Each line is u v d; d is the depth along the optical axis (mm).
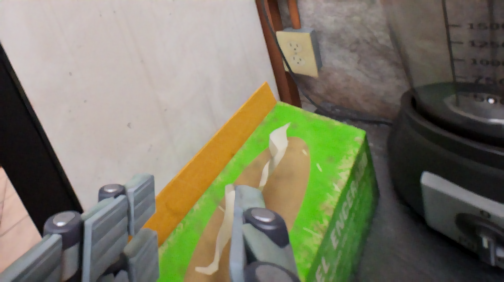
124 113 351
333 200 250
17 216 1521
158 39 386
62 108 303
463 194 233
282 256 68
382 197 324
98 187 327
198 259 240
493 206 218
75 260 77
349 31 435
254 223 77
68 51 308
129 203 108
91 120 323
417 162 273
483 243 213
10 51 273
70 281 74
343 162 283
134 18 363
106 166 334
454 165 241
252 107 382
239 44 500
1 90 267
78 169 313
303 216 245
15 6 276
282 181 285
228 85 478
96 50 329
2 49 275
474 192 231
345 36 444
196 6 434
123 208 99
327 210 243
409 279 249
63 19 305
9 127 271
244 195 98
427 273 249
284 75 550
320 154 301
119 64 348
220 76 466
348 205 262
